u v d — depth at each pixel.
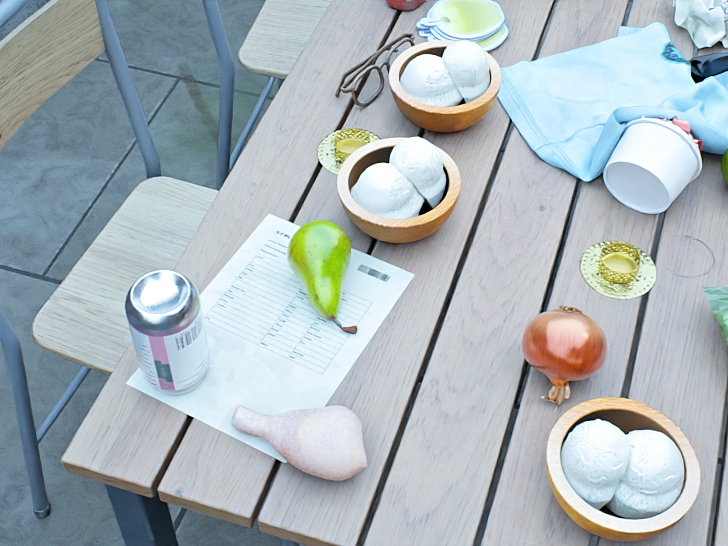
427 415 1.049
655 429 0.988
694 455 0.961
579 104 1.330
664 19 1.469
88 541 1.748
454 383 1.073
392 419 1.045
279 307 1.134
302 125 1.320
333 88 1.367
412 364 1.088
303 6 1.947
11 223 2.203
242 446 1.023
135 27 2.634
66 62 1.458
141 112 1.606
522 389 1.951
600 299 1.146
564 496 0.929
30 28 1.372
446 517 0.977
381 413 1.049
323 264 1.110
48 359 1.982
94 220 2.211
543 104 1.338
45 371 1.964
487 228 1.211
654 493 0.933
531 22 1.461
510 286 1.156
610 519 0.916
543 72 1.380
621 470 0.926
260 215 1.221
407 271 1.168
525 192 1.249
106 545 1.744
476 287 1.155
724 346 1.107
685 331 1.119
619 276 1.164
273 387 1.068
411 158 1.158
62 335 1.458
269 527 0.976
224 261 1.175
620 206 1.236
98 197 2.257
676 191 1.188
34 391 1.936
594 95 1.360
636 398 1.064
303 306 1.135
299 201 1.242
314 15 1.930
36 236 2.181
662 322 1.127
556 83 1.374
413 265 1.174
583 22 1.462
